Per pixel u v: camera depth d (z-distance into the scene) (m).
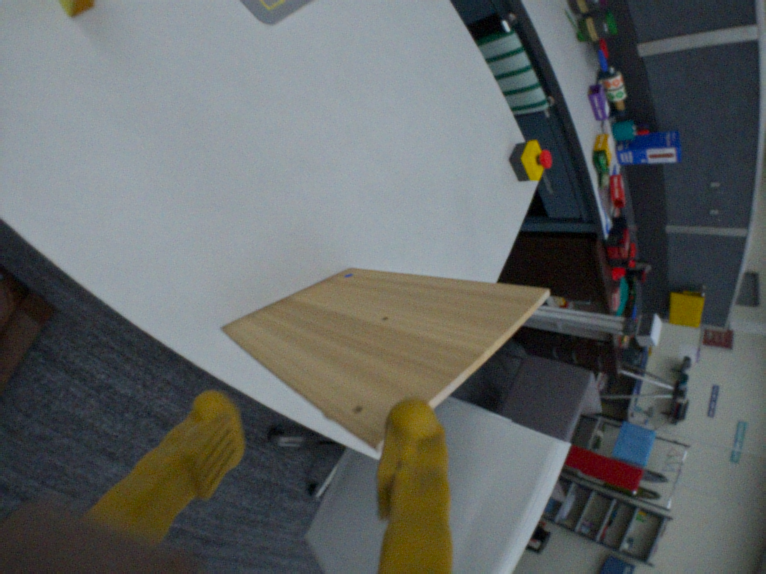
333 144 0.431
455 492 0.602
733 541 1.801
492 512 0.519
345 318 0.303
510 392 1.816
